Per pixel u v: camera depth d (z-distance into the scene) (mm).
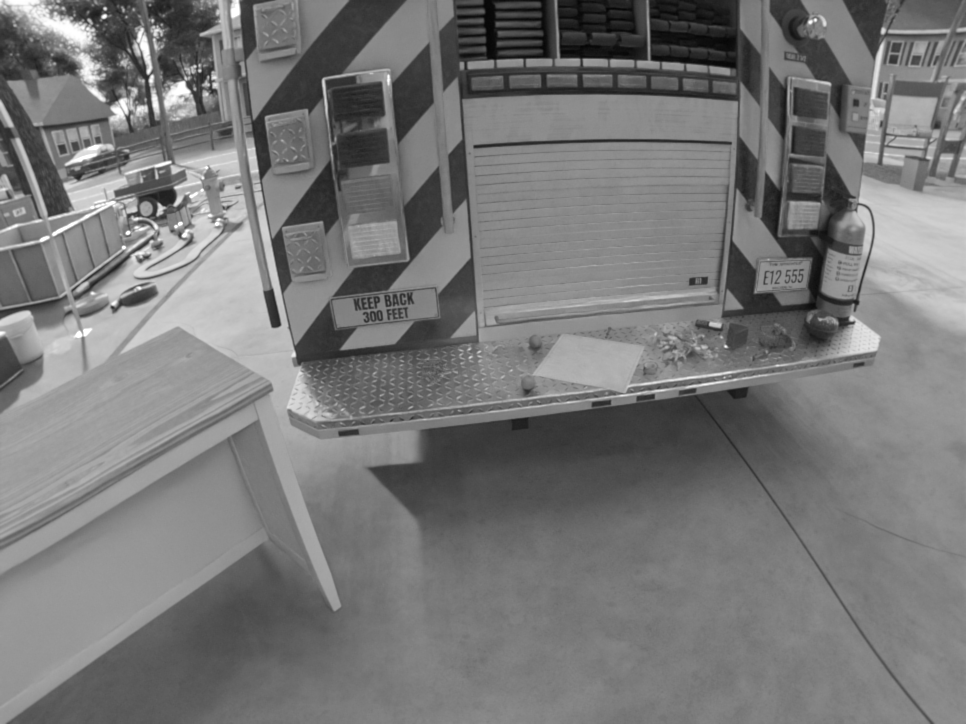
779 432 2395
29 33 33083
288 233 1820
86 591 1229
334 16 1507
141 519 1356
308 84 1608
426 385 1893
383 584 1815
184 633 1576
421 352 2103
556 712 1356
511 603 1725
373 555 1936
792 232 2046
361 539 2008
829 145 1903
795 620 1506
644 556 1856
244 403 1234
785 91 1777
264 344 3518
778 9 1615
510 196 1904
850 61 1727
